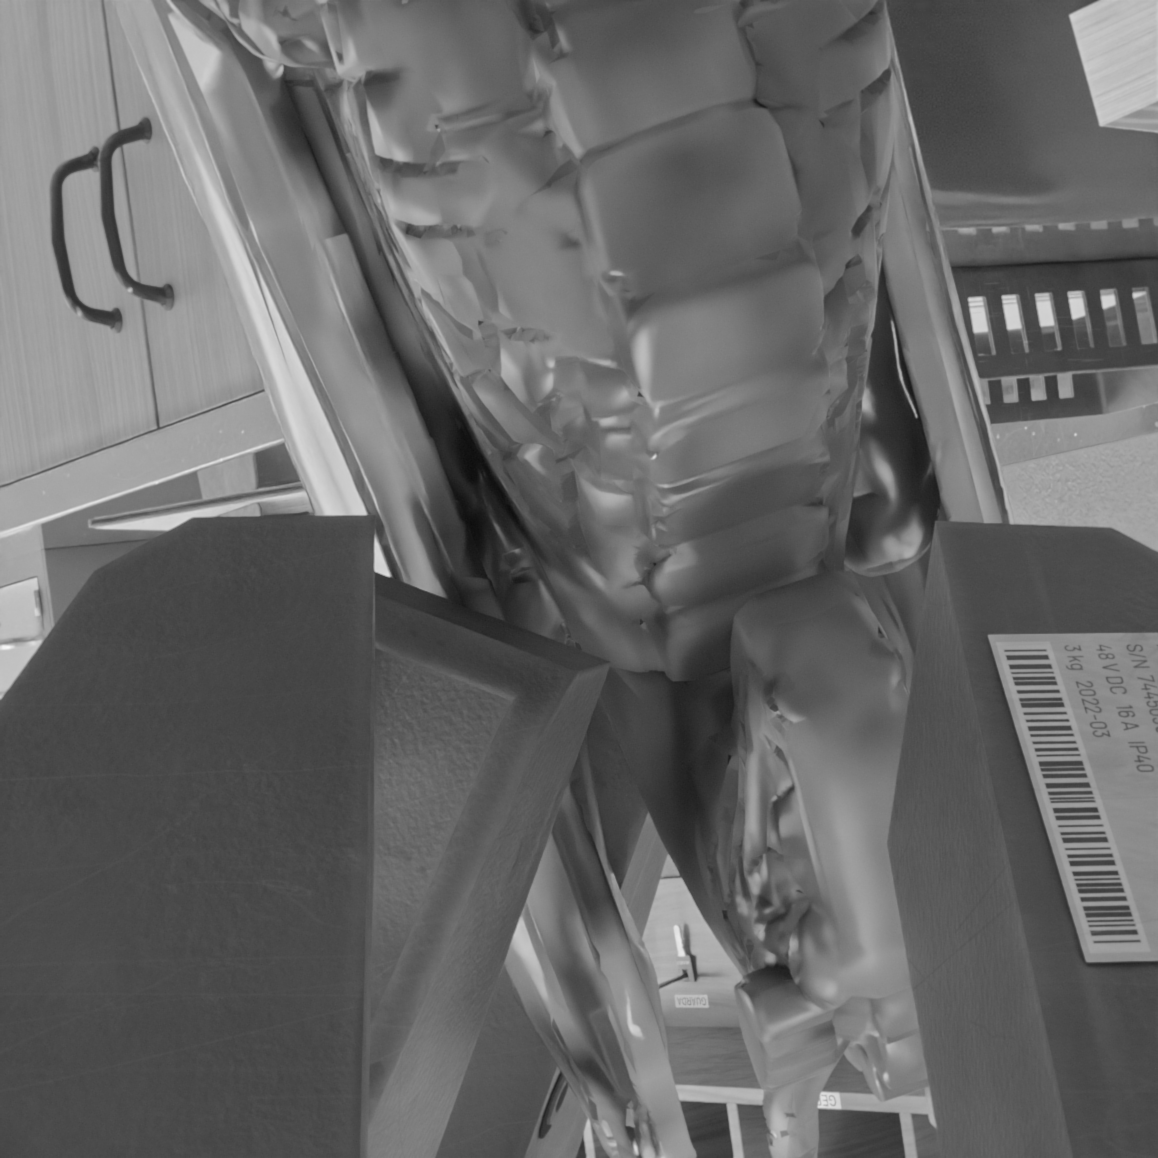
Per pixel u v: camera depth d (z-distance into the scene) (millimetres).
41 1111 130
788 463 208
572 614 234
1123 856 146
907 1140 1998
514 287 197
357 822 145
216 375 2192
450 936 204
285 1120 131
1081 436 2116
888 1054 219
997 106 539
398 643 212
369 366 221
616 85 191
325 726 151
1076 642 159
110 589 159
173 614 157
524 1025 266
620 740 244
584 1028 235
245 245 225
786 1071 218
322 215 218
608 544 217
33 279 2451
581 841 226
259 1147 129
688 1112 2376
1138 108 380
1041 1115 138
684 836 234
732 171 192
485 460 227
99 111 2318
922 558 253
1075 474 2154
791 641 200
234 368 2167
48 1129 130
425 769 222
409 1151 216
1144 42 379
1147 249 1703
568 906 228
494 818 206
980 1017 152
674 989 2618
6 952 138
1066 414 2014
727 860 221
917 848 171
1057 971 140
